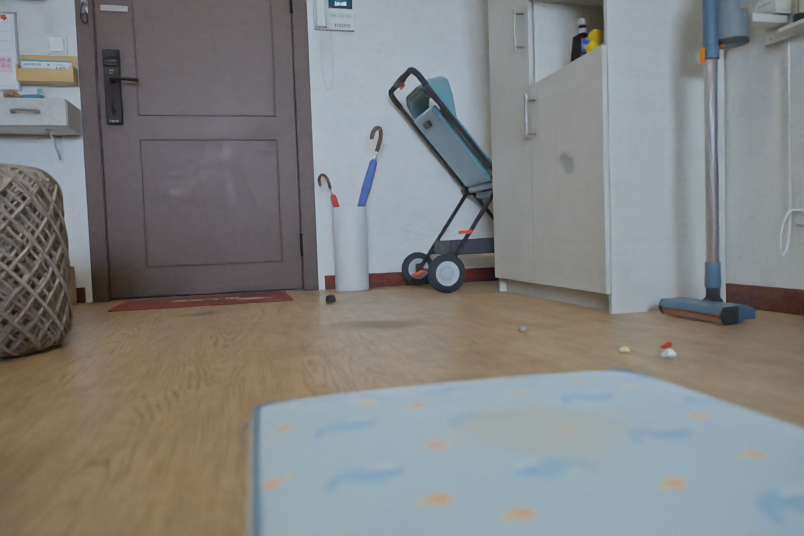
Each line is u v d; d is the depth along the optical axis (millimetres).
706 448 449
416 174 3264
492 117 2695
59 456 771
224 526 565
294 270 3134
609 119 1856
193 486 661
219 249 3042
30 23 2803
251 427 650
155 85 2940
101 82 2884
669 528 340
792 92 1720
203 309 2426
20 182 1472
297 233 3129
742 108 1897
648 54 1878
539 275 2319
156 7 2926
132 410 974
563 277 2138
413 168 3259
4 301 1453
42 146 2836
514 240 2527
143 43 2920
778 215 1785
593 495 378
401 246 3262
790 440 471
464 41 3296
